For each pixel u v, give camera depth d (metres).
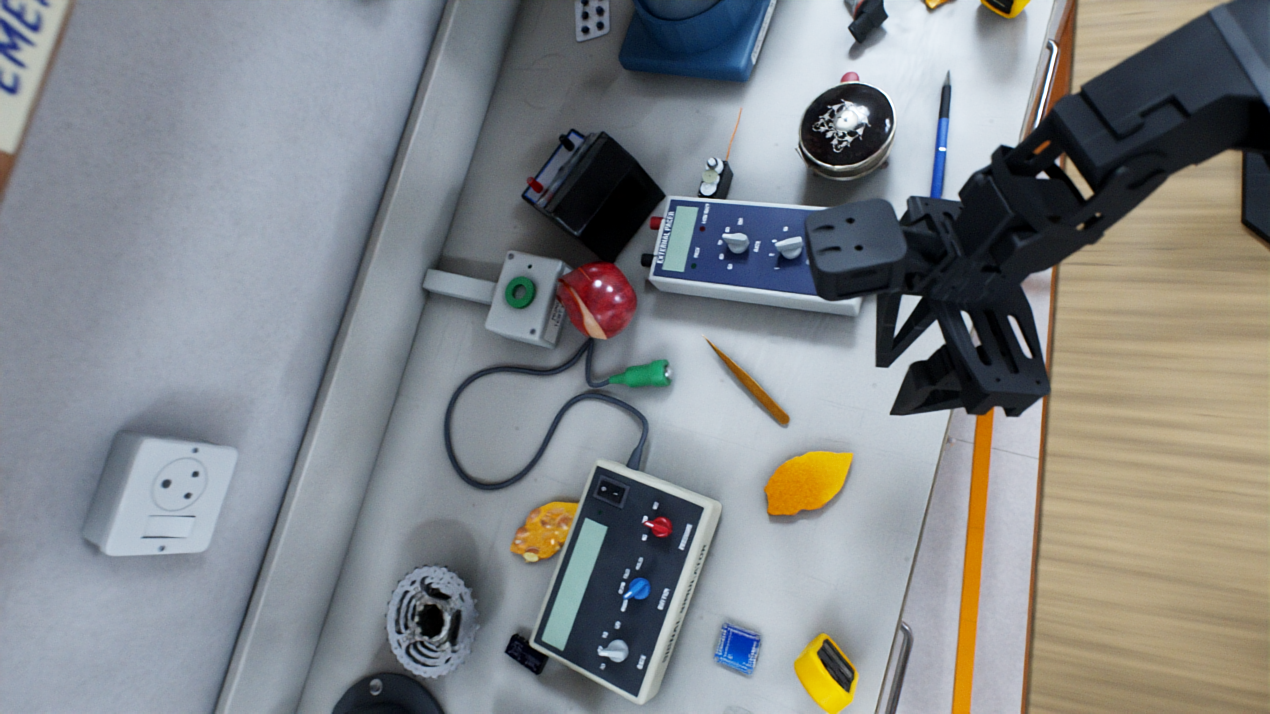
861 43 0.683
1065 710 0.583
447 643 0.695
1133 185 0.315
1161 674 0.565
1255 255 0.593
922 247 0.375
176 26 0.533
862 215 0.372
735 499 0.654
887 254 0.355
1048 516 0.613
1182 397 0.594
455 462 0.767
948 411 0.602
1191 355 0.597
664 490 0.631
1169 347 0.603
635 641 0.614
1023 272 0.370
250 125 0.603
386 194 0.746
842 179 0.643
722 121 0.730
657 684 0.628
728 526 0.652
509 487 0.742
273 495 0.716
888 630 0.588
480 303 0.799
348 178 0.709
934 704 1.346
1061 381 0.628
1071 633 0.591
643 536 0.628
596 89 0.795
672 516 0.622
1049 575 0.605
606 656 0.621
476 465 0.762
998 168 0.345
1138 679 0.570
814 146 0.628
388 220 0.743
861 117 0.614
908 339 0.490
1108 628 0.583
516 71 0.842
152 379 0.578
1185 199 0.619
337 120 0.682
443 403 0.792
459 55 0.782
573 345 0.746
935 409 0.458
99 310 0.530
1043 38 0.630
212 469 0.602
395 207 0.748
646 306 0.723
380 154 0.739
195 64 0.551
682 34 0.695
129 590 0.601
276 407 0.694
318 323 0.717
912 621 1.385
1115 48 0.662
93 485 0.555
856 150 0.613
